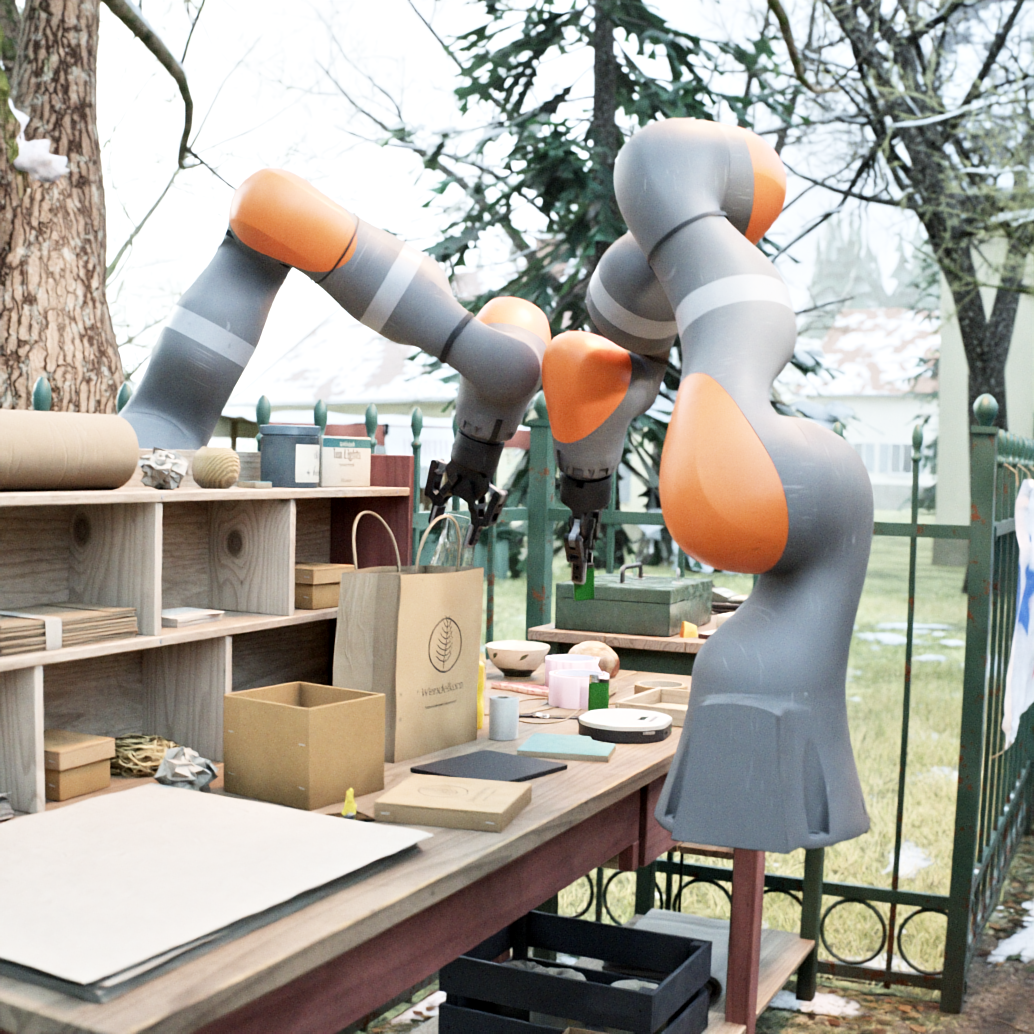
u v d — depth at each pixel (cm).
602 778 173.4
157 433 192.5
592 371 189.7
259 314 199.1
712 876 339.4
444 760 178.7
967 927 307.1
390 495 210.1
